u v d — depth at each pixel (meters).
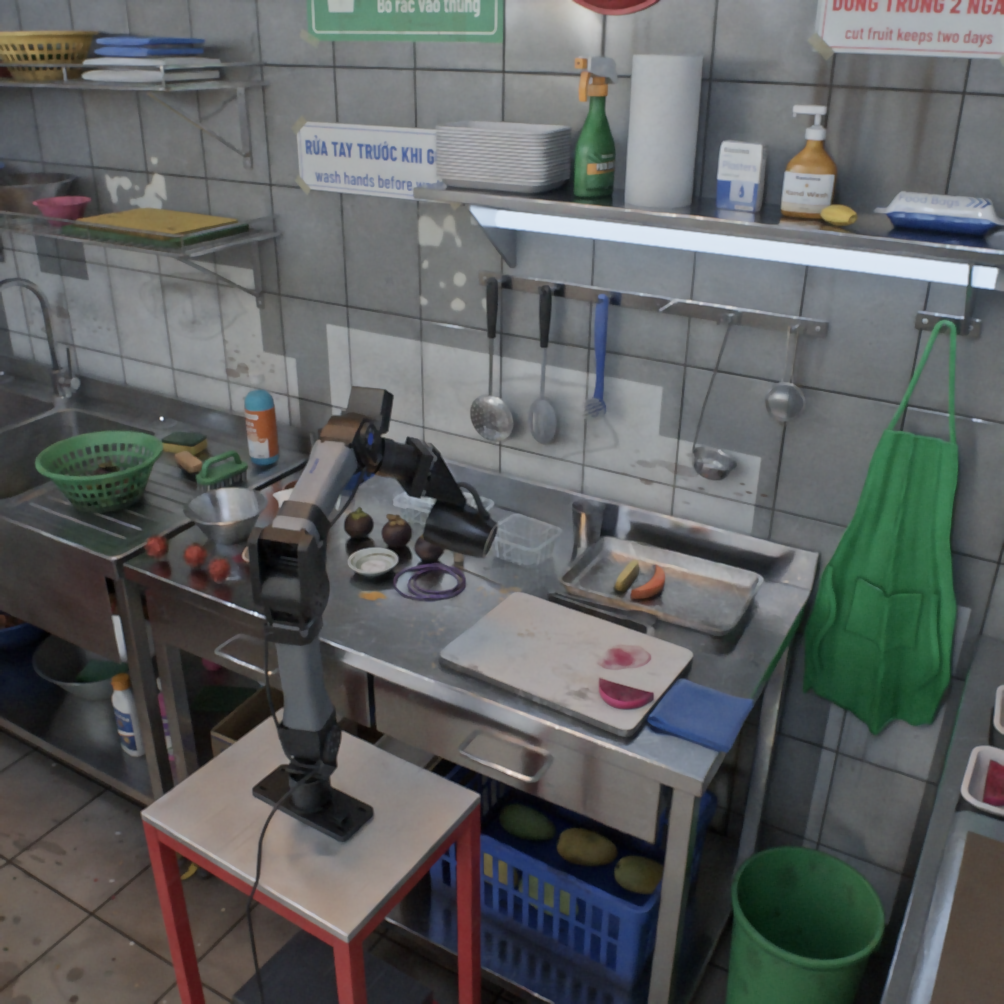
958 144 1.477
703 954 1.892
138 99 2.290
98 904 2.223
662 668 1.604
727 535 1.908
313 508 1.310
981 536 1.678
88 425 2.682
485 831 2.179
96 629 2.072
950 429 1.598
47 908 2.209
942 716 1.837
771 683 1.923
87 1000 1.998
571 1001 1.797
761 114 1.606
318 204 2.136
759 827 2.080
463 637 1.680
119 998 2.004
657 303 1.815
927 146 1.500
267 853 1.394
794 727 2.013
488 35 1.790
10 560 2.152
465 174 1.721
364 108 1.987
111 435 2.261
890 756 1.924
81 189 2.504
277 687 1.833
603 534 2.055
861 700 1.894
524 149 1.655
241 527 1.976
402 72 1.913
